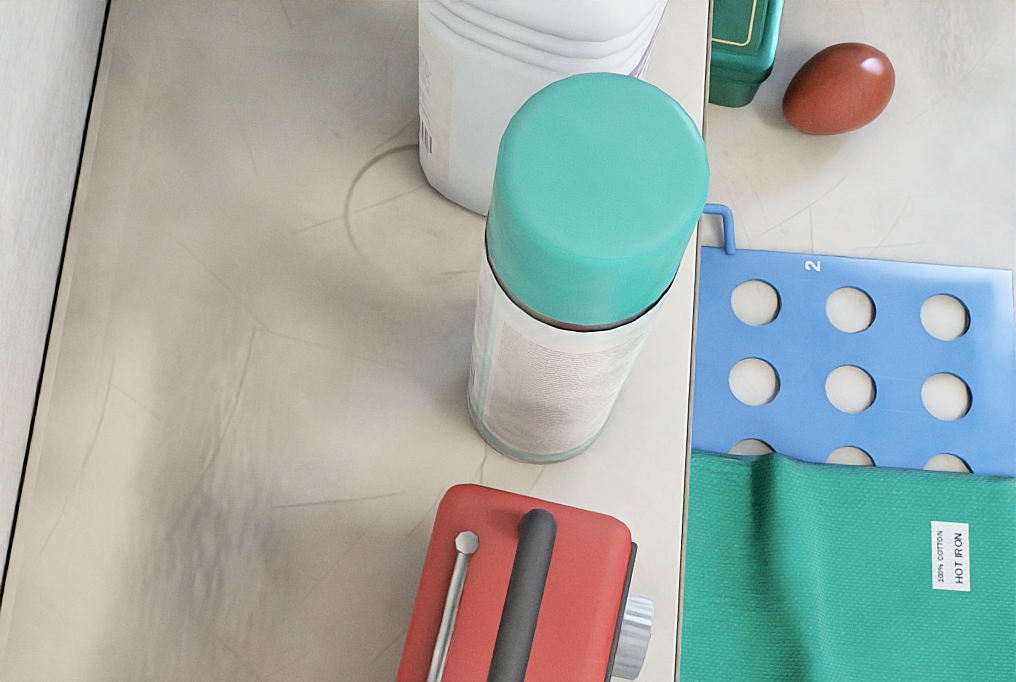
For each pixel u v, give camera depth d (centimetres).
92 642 58.1
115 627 58.3
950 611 95.6
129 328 61.8
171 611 58.5
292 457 60.5
